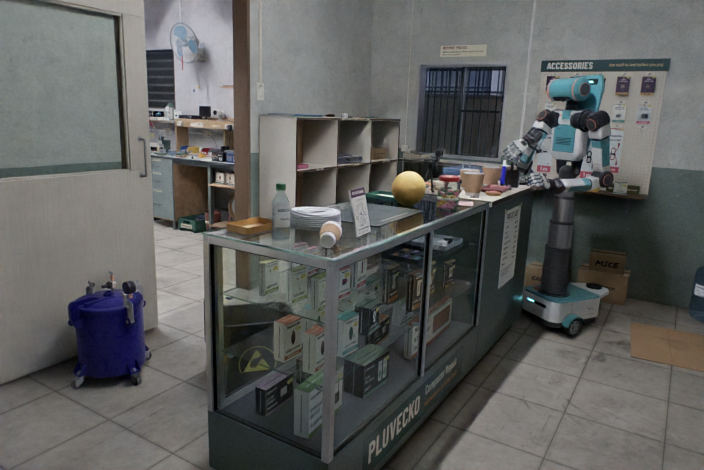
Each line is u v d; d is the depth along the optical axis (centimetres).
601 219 406.9
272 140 368.6
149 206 300.6
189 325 323.5
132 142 285.5
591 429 230.6
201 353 287.4
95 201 272.3
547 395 257.6
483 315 268.8
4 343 244.3
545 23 404.8
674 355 306.7
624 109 383.0
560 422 235.0
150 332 311.4
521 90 422.1
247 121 363.0
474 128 607.0
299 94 406.9
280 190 156.3
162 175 565.1
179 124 598.6
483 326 271.7
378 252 162.6
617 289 388.0
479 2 427.9
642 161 384.3
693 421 239.9
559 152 321.9
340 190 466.1
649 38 371.4
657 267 392.2
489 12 425.1
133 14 275.2
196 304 358.2
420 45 460.0
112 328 243.2
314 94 422.8
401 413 196.2
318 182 415.5
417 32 459.4
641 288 400.2
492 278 273.0
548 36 405.2
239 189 377.4
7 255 239.9
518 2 412.5
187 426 221.4
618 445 219.9
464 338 247.8
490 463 205.3
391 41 473.5
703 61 357.5
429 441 217.6
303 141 416.6
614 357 302.0
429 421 231.9
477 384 265.6
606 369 287.0
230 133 577.5
